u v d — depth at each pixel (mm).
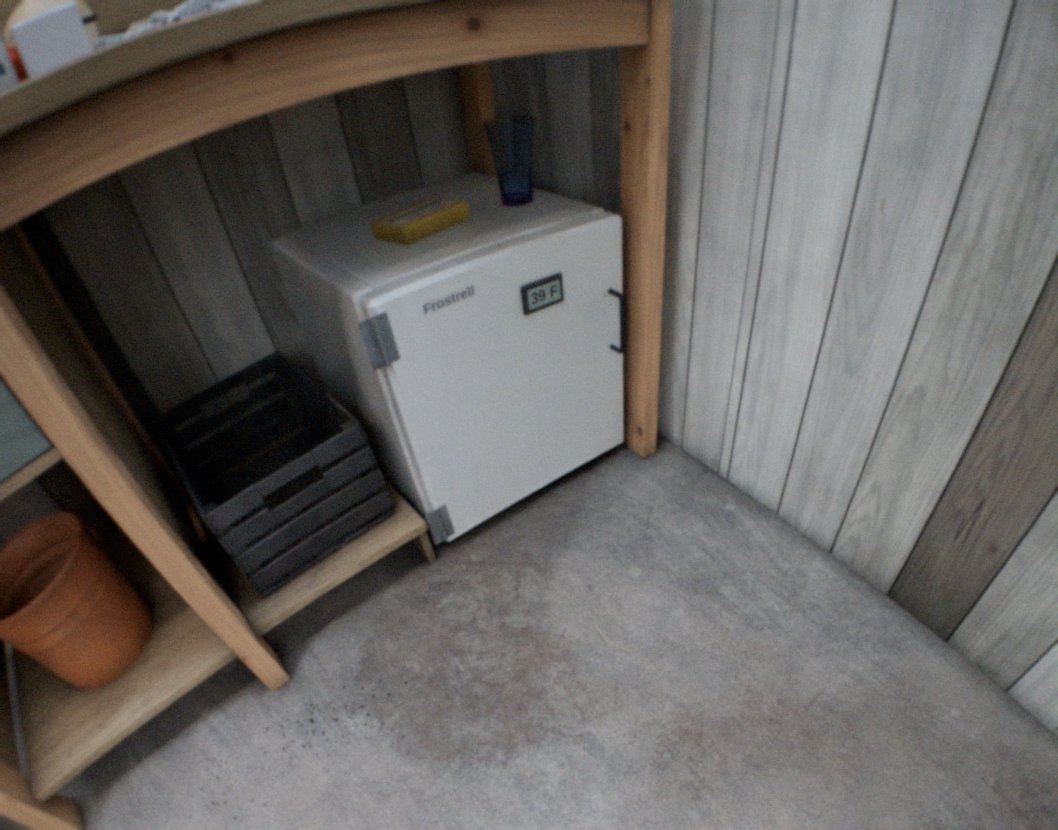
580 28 535
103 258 719
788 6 511
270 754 894
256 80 388
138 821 825
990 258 568
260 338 1027
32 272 598
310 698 949
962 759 885
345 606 1051
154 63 303
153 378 922
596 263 865
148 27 317
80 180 346
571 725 924
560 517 1162
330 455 832
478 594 1061
